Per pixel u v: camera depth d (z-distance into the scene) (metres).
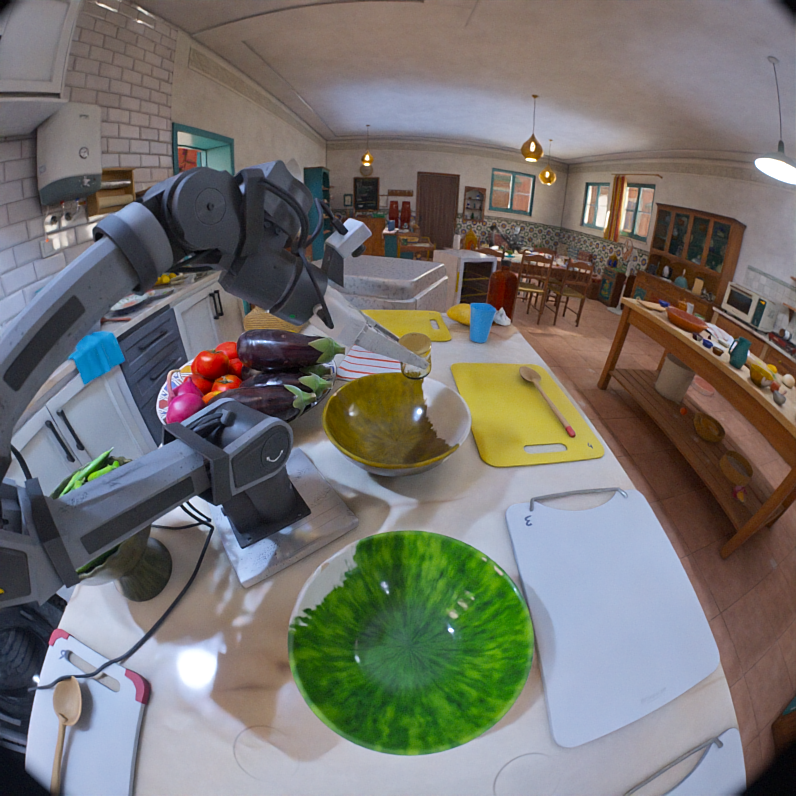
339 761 0.127
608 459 0.455
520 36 1.377
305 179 4.713
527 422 0.538
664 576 0.252
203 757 0.098
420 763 0.129
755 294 1.797
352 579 0.250
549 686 0.179
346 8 1.158
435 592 0.259
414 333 0.406
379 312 1.006
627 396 2.314
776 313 1.691
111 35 0.473
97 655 0.139
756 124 0.851
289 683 0.191
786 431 0.685
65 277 0.098
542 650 0.214
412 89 2.922
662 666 0.157
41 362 0.092
